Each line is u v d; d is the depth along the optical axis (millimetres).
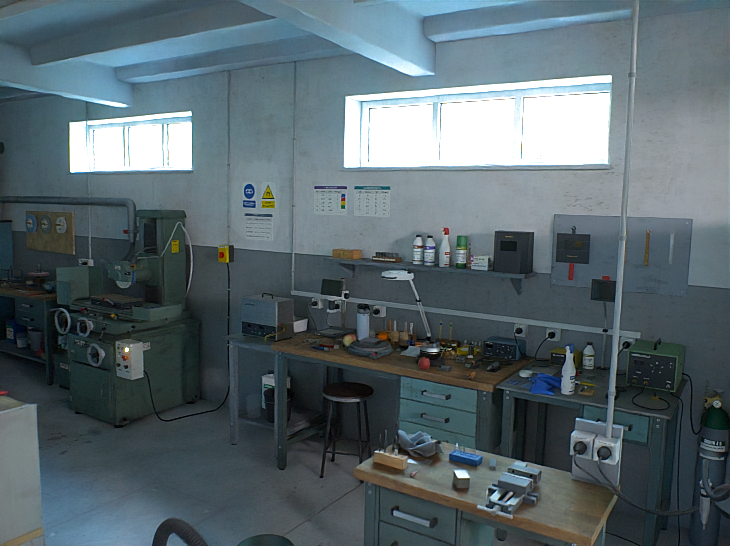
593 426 2056
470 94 4112
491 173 3871
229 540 3232
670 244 3304
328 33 3196
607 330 3506
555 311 3725
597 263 3553
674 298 3361
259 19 3554
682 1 3073
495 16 3590
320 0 2978
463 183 3979
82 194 6220
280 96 4731
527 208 3766
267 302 4289
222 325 5278
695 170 3254
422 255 4063
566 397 3006
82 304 5081
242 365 5188
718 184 3200
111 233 6011
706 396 3141
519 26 3584
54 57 4677
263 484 3885
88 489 3750
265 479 3956
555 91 3810
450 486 2017
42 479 3861
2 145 6953
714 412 3147
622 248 1942
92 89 5322
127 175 5806
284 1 2773
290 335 4393
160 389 5050
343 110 4431
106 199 5792
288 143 4727
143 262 5172
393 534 2113
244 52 4654
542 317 3771
